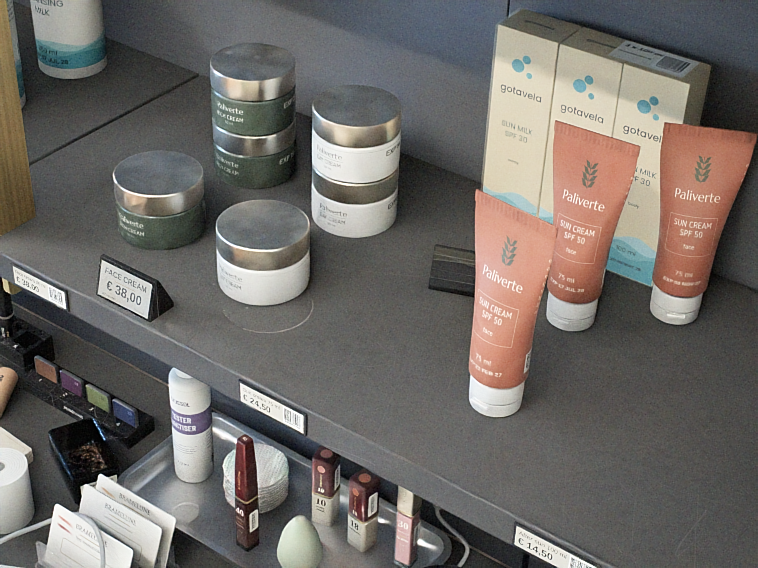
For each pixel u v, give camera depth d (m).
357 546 1.197
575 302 0.846
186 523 1.219
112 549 1.130
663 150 0.819
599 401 0.808
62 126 1.051
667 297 0.862
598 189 0.810
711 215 0.829
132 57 1.150
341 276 0.903
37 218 0.946
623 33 0.877
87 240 0.926
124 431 1.295
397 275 0.906
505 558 1.191
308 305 0.875
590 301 0.848
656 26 0.861
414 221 0.960
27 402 1.350
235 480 1.152
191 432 1.223
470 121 0.985
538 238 0.725
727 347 0.855
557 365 0.834
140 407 1.349
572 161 0.813
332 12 1.015
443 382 0.817
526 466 0.761
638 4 0.861
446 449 0.770
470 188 0.999
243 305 0.873
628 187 0.802
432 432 0.781
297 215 0.880
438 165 1.023
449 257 0.886
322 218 0.940
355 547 1.200
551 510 0.733
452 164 1.015
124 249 0.919
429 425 0.786
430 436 0.778
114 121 1.061
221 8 1.082
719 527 0.728
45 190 0.976
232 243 0.852
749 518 0.734
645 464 0.765
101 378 1.383
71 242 0.924
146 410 1.346
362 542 1.191
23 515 1.207
